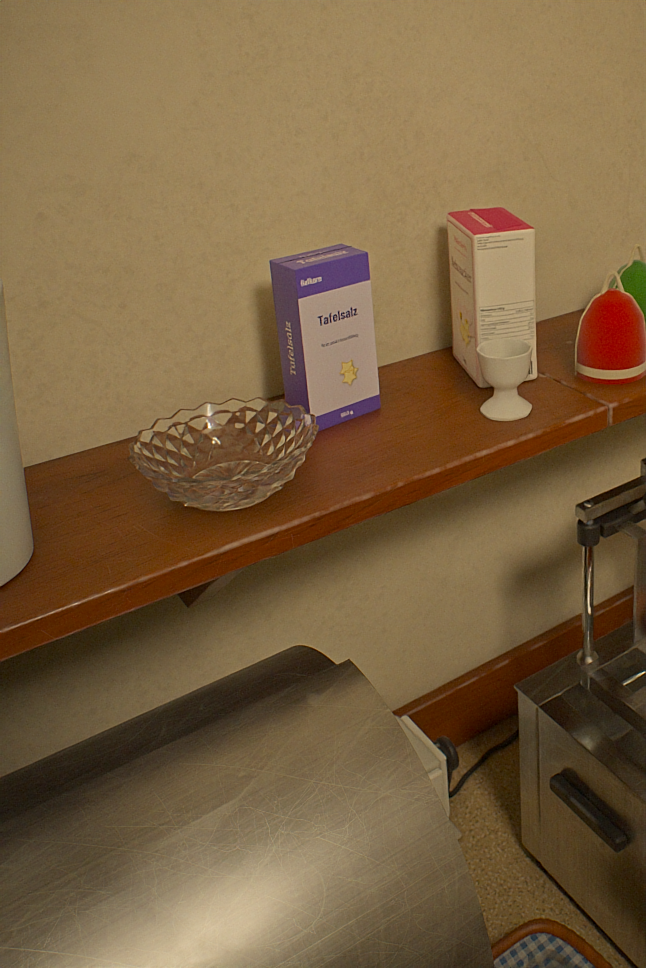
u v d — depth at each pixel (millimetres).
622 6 1082
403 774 673
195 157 831
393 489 778
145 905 577
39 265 777
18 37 725
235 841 614
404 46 927
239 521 728
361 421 884
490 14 977
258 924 592
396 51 923
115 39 767
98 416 840
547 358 1021
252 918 592
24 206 759
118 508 746
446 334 1052
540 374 982
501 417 882
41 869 579
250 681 745
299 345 835
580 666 1018
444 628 1172
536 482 1203
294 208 901
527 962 903
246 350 910
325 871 621
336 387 868
